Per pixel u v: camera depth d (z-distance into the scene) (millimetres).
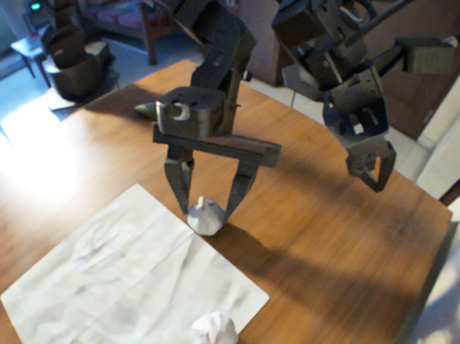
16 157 452
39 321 291
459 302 227
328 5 161
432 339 229
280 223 358
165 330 288
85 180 407
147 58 2232
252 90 533
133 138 456
